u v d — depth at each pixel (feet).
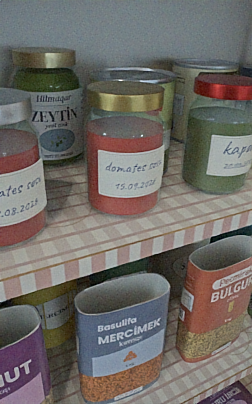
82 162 1.497
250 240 1.738
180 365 1.793
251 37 2.070
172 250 2.073
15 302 1.730
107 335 1.363
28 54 1.229
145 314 1.392
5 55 1.500
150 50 1.805
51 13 1.509
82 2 1.547
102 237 0.997
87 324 1.319
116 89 0.957
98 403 1.574
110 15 1.630
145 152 0.975
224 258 1.800
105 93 0.907
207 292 1.546
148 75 1.328
